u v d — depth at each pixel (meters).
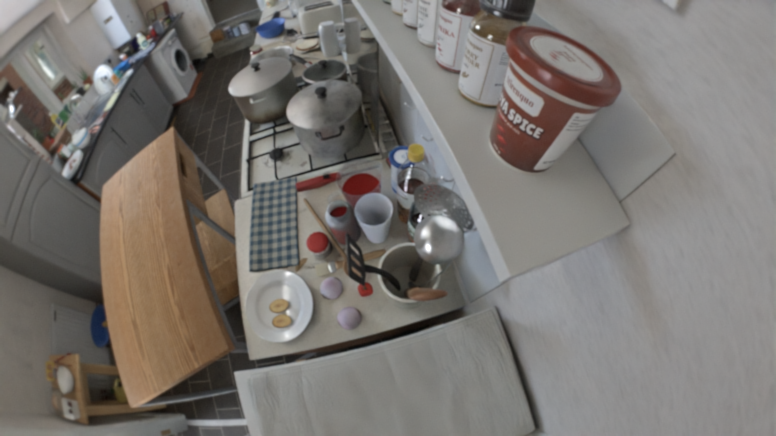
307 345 0.633
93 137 1.094
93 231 1.091
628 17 0.100
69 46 0.844
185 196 0.776
